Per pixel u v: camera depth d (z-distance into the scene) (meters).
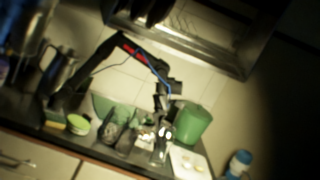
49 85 3.682
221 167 4.315
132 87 4.025
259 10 3.919
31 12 3.477
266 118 4.219
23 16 3.483
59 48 3.712
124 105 4.004
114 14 3.641
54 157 3.484
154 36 3.757
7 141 3.419
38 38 3.576
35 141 3.435
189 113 3.894
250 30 3.938
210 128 4.199
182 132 3.938
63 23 3.827
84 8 3.808
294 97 4.186
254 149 4.293
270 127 4.246
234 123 4.206
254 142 4.274
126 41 3.419
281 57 4.073
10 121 3.353
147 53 3.442
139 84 4.023
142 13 3.587
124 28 3.601
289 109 4.214
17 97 3.550
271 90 4.149
